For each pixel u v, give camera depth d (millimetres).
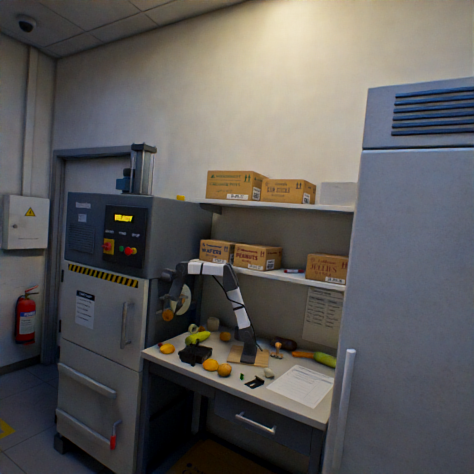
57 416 1959
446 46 1383
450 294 769
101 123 2550
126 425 1642
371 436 863
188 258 1821
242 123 1902
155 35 2247
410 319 813
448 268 771
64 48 2649
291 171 1752
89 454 1961
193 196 2092
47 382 2716
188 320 1952
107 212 1675
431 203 787
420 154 797
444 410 777
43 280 2992
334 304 1638
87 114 2639
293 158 1745
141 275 1575
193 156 2089
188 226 1788
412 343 811
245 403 1244
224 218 1974
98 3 2024
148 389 1522
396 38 1482
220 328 1931
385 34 1506
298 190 1483
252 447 1895
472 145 750
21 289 2827
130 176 2046
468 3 1338
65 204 2935
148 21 2174
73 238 1843
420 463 804
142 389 1529
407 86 813
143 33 2306
